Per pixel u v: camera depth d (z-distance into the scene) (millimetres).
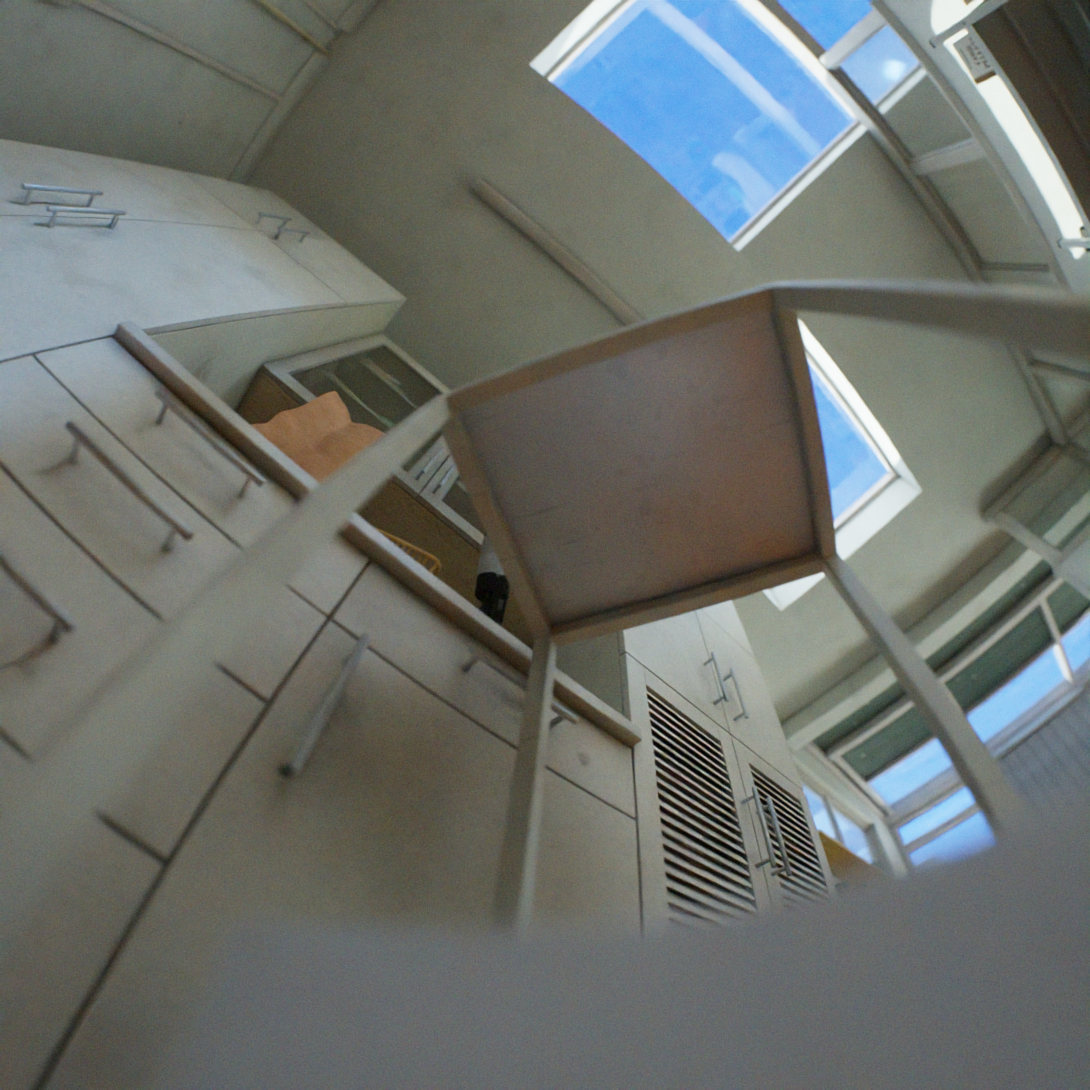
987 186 1722
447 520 1364
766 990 69
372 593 690
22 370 446
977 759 337
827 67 1554
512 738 686
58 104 950
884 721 3404
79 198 733
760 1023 65
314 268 1424
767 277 2127
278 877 353
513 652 795
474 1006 84
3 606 311
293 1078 74
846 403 2590
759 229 2061
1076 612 2874
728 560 719
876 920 71
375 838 445
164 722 170
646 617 744
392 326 2389
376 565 736
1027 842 67
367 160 2015
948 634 2732
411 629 697
